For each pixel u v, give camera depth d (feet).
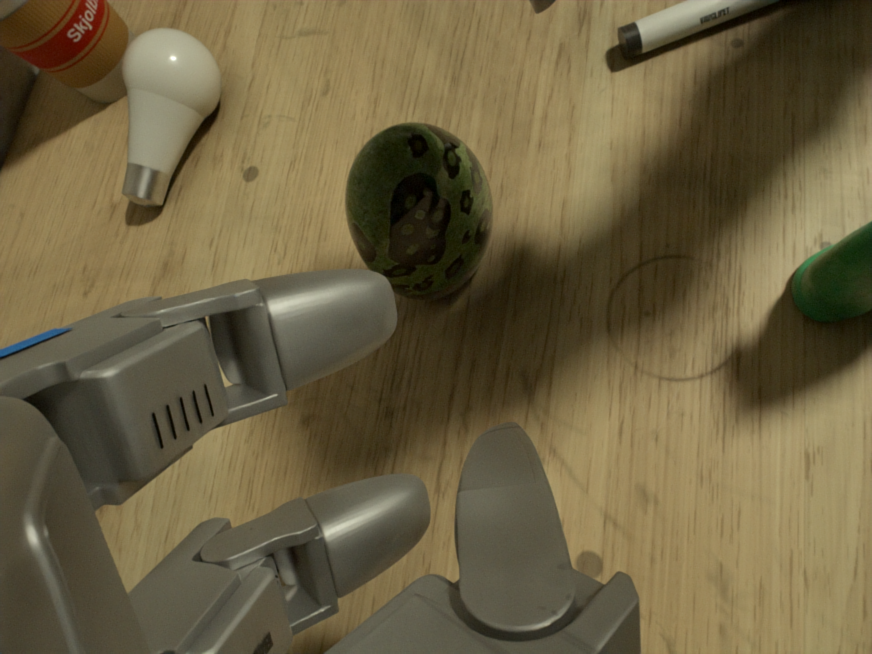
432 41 1.185
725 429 0.830
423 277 0.851
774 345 0.843
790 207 0.891
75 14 1.209
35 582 0.172
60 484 0.212
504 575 0.232
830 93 0.923
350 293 0.412
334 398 1.020
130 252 1.259
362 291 0.419
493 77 1.117
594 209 0.982
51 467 0.212
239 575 0.396
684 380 0.865
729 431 0.828
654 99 1.008
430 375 0.982
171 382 0.319
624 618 0.205
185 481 1.059
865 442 0.777
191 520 1.033
